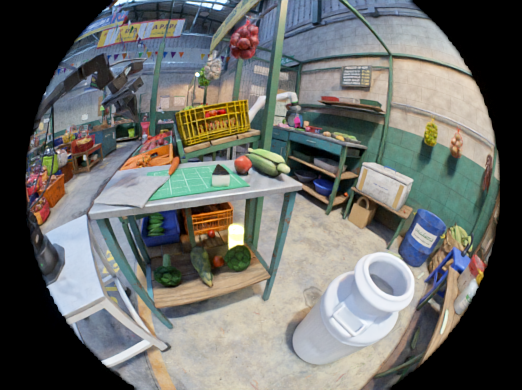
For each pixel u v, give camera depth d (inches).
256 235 40.91
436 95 32.83
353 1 43.89
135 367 8.72
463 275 11.15
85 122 153.54
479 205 20.20
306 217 70.19
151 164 37.57
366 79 60.86
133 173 18.67
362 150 71.59
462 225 28.75
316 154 91.84
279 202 80.46
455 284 12.45
